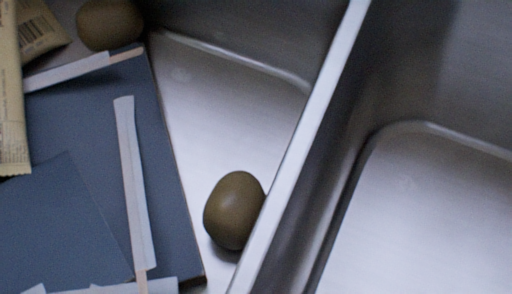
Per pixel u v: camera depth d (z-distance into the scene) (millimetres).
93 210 498
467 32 452
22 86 543
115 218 527
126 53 545
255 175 556
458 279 523
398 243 534
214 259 535
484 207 540
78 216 496
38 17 593
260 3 515
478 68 480
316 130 340
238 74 586
